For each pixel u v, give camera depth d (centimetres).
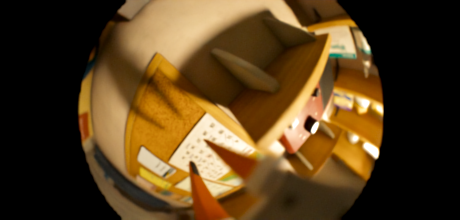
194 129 17.1
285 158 33.2
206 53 14.2
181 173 21.2
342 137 26.5
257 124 8.0
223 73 16.3
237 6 10.6
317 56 6.0
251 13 11.9
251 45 15.3
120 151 13.6
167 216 42.7
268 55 16.8
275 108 7.6
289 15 12.4
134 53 8.6
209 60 14.8
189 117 16.5
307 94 6.4
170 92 14.0
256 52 16.1
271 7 11.1
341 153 21.8
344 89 14.0
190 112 16.2
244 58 16.1
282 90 8.3
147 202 18.8
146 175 18.3
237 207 29.1
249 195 32.0
